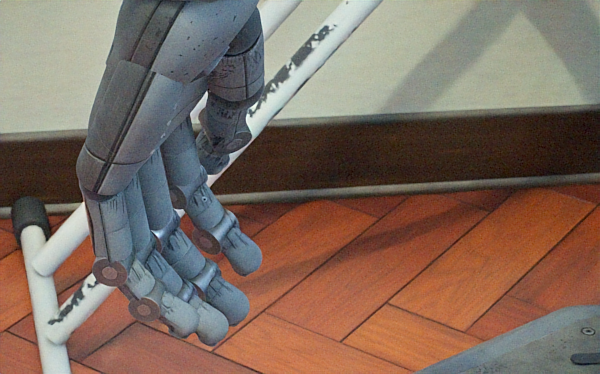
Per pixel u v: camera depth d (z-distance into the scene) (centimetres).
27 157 161.0
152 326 148.5
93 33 157.7
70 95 160.2
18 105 159.5
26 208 158.4
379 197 170.5
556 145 173.1
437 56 166.6
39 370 142.0
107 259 76.7
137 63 69.9
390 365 145.5
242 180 167.2
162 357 144.6
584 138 173.4
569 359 101.5
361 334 149.3
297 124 165.7
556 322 105.1
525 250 163.3
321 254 160.5
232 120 81.3
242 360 144.9
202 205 84.0
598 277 159.8
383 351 147.3
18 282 153.4
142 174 79.7
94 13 156.8
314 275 157.2
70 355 144.1
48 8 155.6
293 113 166.1
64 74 159.0
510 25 166.7
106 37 158.2
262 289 154.6
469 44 166.7
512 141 171.7
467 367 100.4
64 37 157.3
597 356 101.7
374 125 167.4
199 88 77.1
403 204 169.6
